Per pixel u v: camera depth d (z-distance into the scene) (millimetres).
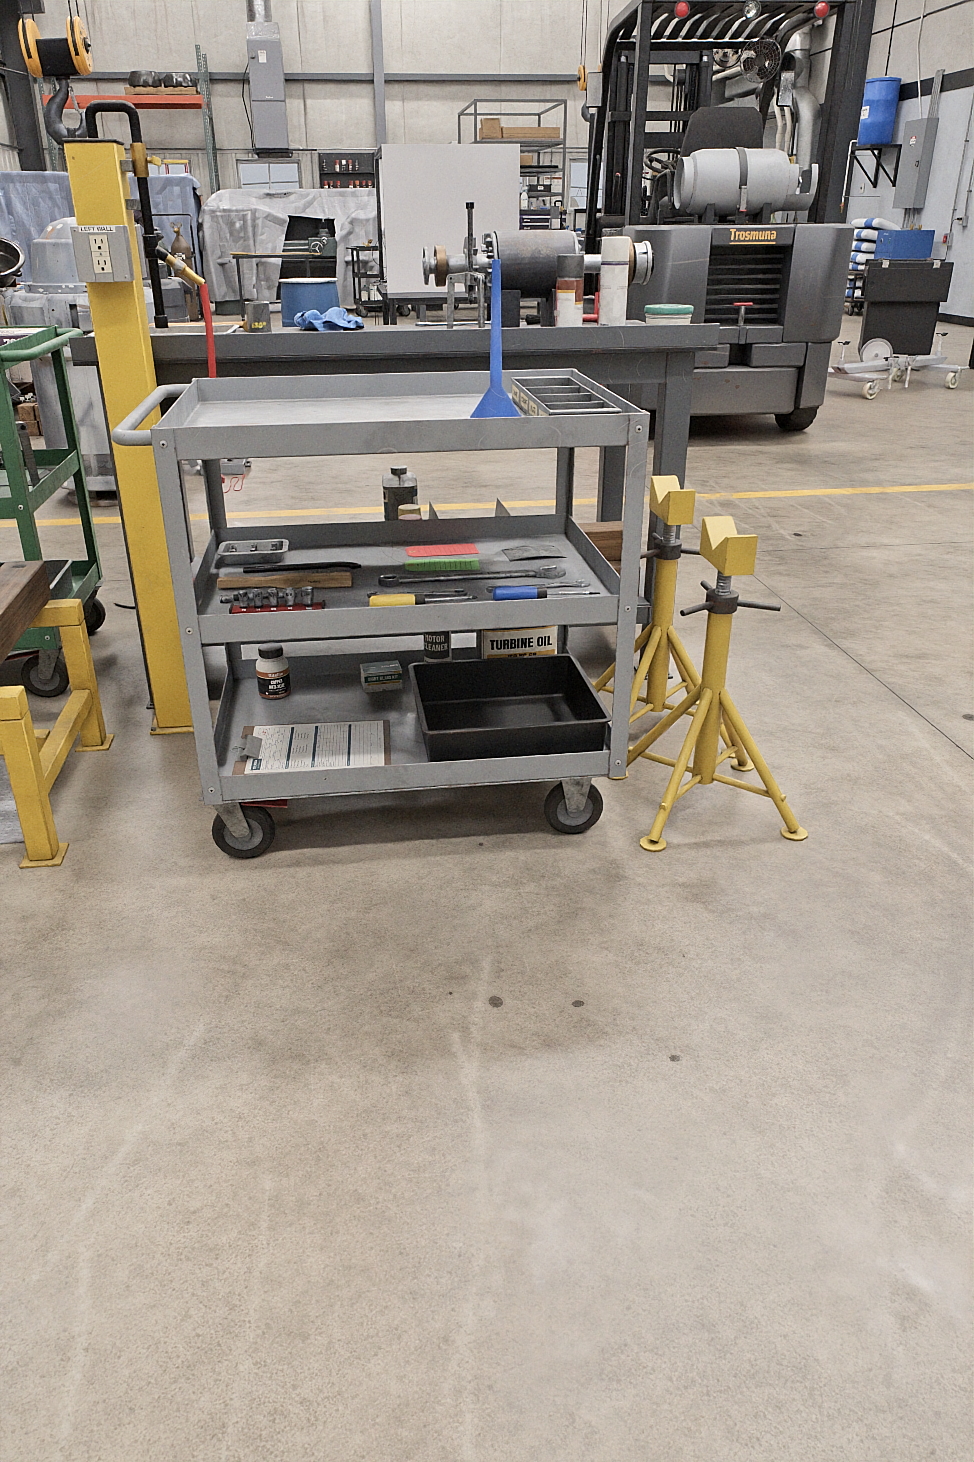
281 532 2351
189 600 1789
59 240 4256
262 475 5254
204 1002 1708
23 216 13601
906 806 2255
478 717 2281
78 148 2045
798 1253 1285
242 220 13976
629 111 7130
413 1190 1373
